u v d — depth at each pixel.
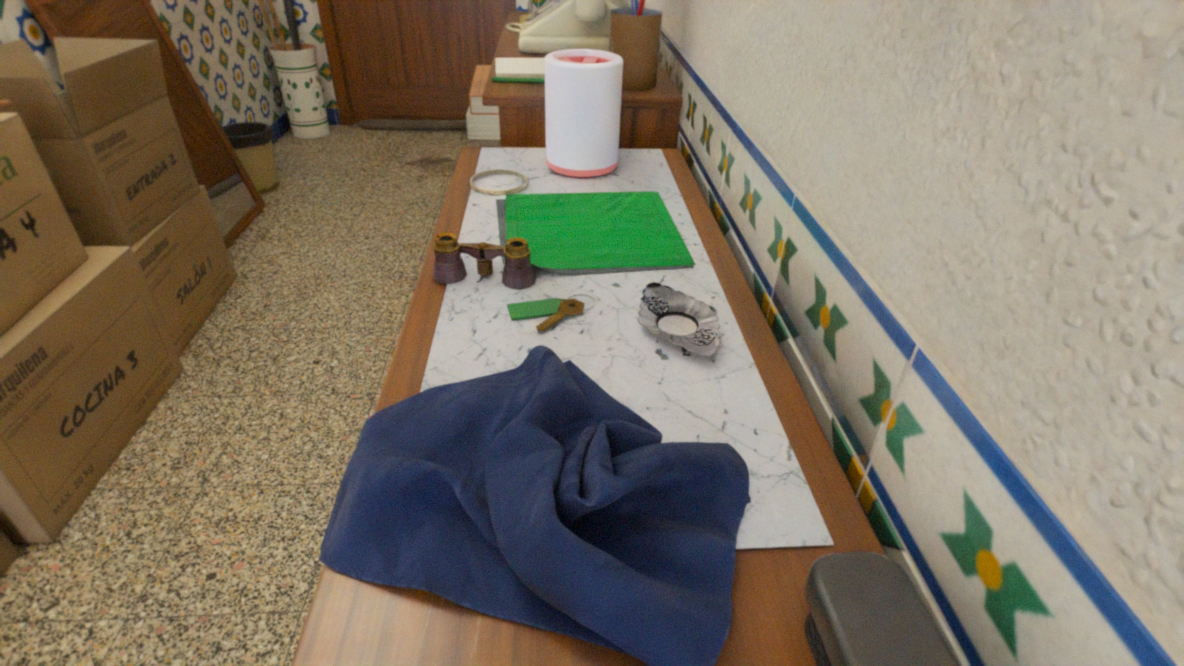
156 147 1.816
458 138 3.614
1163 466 0.203
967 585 0.292
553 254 0.600
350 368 1.878
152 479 1.510
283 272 2.323
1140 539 0.211
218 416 1.693
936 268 0.321
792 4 0.507
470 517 0.347
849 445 0.409
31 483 1.303
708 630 0.283
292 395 1.771
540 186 0.741
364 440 0.397
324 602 0.308
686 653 0.275
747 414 0.426
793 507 0.362
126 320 1.598
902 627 0.264
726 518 0.353
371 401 1.761
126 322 1.598
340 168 3.181
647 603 0.281
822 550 0.342
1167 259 0.201
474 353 0.472
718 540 0.326
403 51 3.550
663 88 0.943
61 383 1.386
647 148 0.947
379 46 3.527
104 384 1.516
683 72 0.896
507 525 0.315
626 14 0.931
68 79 1.467
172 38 2.516
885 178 0.369
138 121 1.739
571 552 0.287
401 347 0.480
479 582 0.316
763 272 0.567
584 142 0.736
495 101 0.888
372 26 3.468
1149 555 0.208
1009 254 0.270
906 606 0.272
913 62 0.340
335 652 0.288
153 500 1.460
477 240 0.623
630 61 0.902
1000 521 0.270
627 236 0.636
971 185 0.294
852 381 0.402
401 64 3.588
